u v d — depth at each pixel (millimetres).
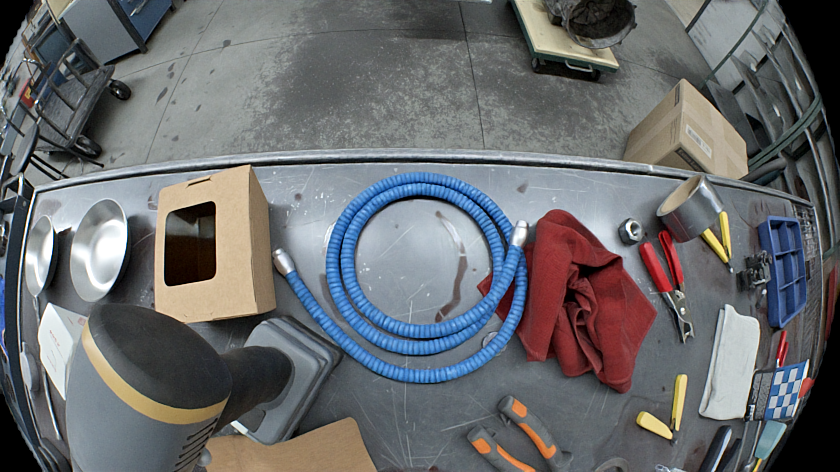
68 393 56
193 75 1557
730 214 369
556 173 376
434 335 300
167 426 68
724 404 262
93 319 68
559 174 376
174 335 94
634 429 274
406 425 285
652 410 280
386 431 282
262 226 313
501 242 333
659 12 2057
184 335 101
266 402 209
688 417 271
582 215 359
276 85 1507
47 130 1145
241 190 282
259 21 1706
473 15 1726
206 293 250
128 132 1434
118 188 361
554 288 273
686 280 333
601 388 294
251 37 1650
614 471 257
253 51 1604
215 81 1531
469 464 271
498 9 1765
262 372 173
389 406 291
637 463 258
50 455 148
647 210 364
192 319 242
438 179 353
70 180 353
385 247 342
